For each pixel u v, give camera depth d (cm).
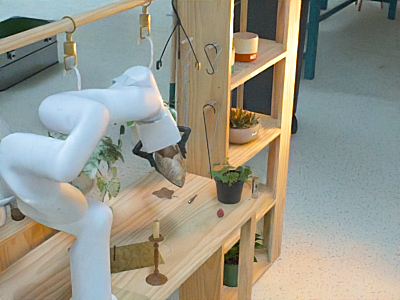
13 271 200.3
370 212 381.5
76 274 175.3
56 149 142.2
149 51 630.3
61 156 141.4
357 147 456.2
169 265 204.5
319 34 691.0
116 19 725.3
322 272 330.5
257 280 322.8
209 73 245.4
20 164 145.2
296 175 419.0
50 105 150.4
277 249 336.8
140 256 206.5
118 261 204.1
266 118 314.3
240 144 289.1
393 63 614.3
